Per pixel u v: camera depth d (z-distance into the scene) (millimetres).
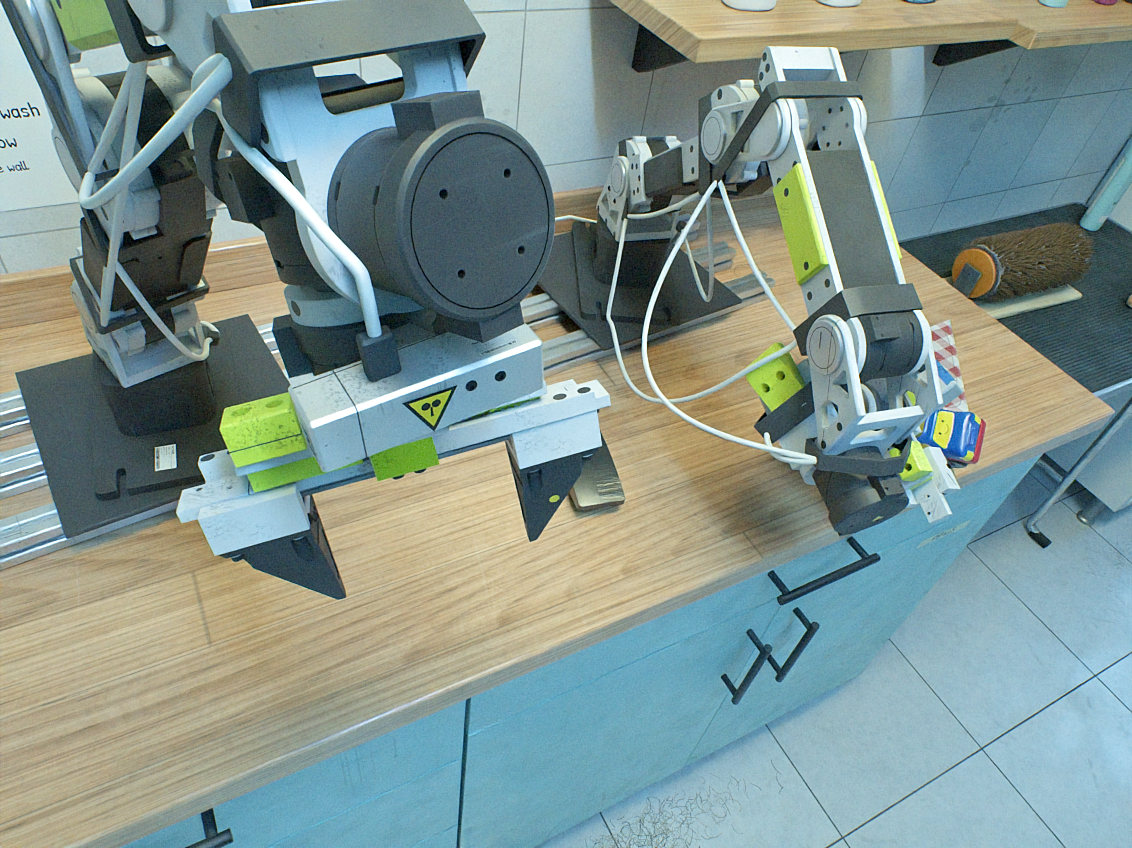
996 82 1415
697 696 1139
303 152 248
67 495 679
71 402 753
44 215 817
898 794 1549
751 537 794
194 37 248
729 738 1441
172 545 700
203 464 360
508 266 255
